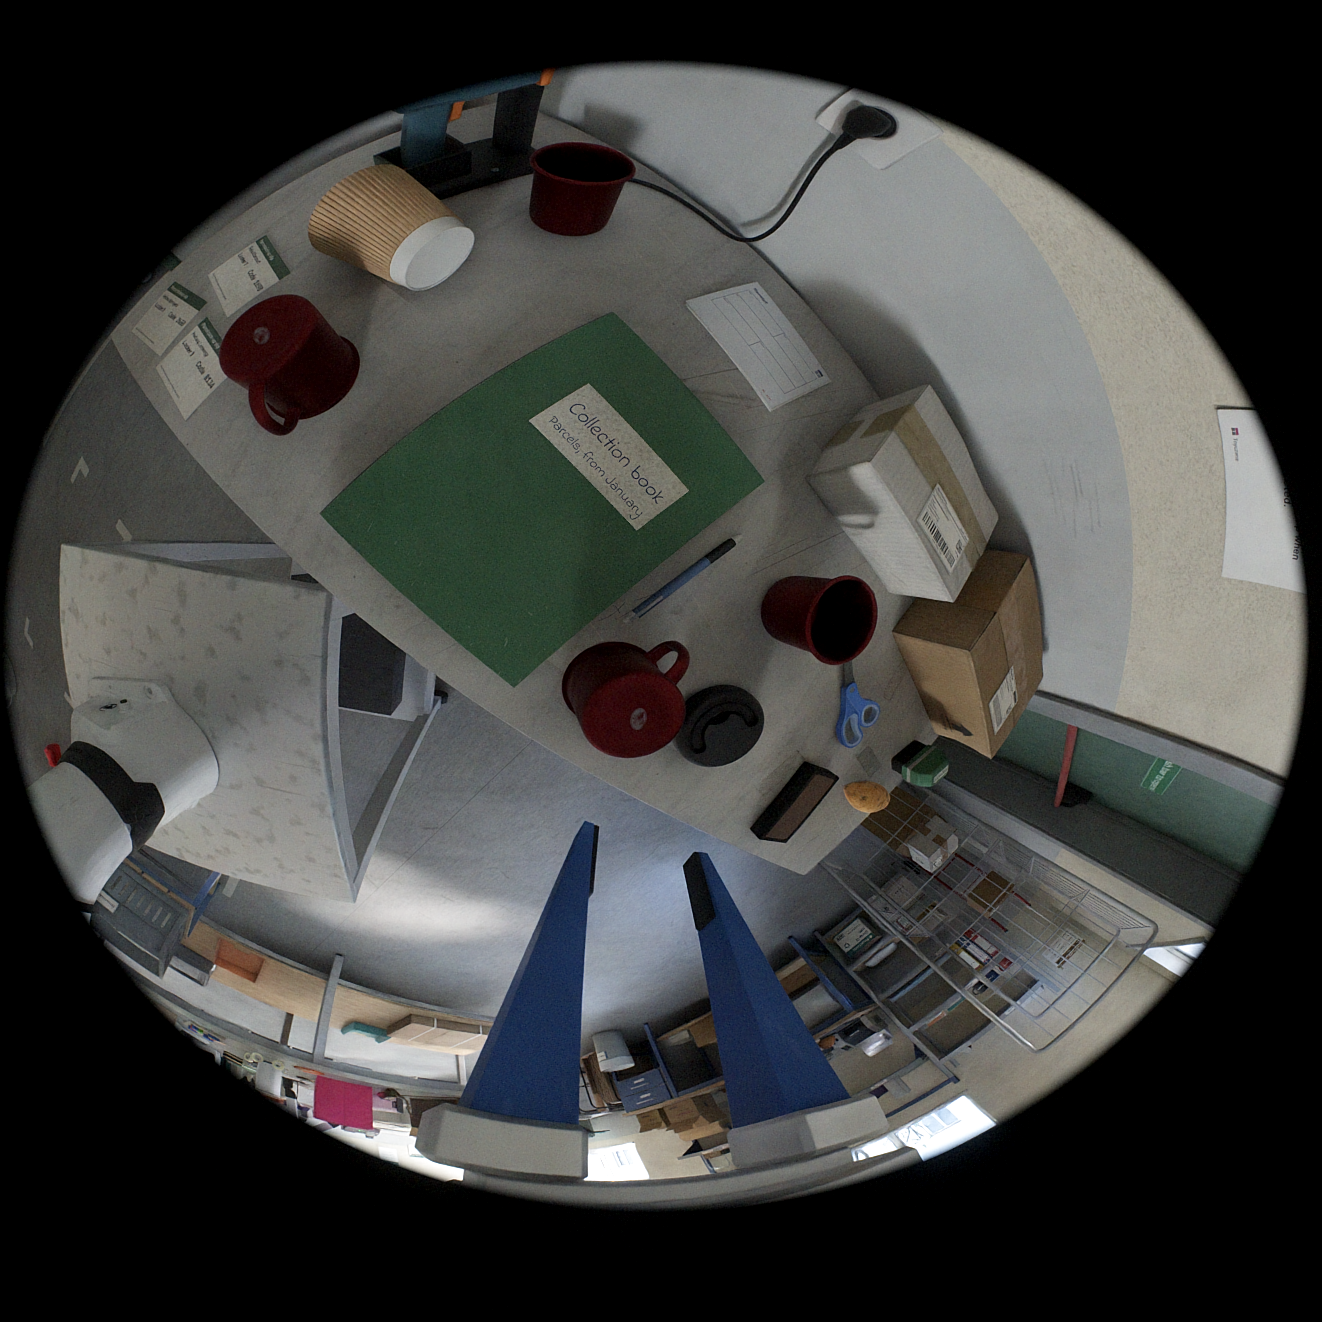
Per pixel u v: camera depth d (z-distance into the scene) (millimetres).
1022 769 1128
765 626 367
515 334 234
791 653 398
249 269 113
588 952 1622
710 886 101
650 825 1475
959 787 1310
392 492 230
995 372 232
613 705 259
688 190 220
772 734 420
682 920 1764
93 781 92
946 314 215
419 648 279
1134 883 495
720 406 306
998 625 351
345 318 180
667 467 291
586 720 254
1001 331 190
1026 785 1078
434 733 1102
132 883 372
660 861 1557
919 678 469
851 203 158
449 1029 1169
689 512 307
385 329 197
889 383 342
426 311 203
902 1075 1078
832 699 439
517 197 178
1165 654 252
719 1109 1299
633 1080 1654
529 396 242
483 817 1227
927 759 483
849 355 344
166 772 174
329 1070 456
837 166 123
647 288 252
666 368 267
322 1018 718
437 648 284
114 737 131
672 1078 1595
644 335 266
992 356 220
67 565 118
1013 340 188
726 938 79
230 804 253
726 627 364
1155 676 281
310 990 911
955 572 332
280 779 273
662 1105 1340
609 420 266
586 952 1617
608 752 265
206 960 652
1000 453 306
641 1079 1643
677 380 273
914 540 311
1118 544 247
